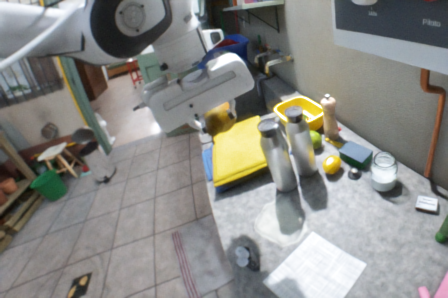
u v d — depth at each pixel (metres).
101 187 0.801
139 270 0.427
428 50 0.179
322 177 0.541
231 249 0.295
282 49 1.133
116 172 1.030
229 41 1.400
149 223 0.750
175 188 1.137
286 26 1.005
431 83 0.444
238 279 0.231
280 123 0.807
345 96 0.734
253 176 0.527
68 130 0.813
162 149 1.541
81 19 0.095
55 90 0.721
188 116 0.271
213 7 1.962
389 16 0.200
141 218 0.753
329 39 0.720
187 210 0.983
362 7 0.226
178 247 0.684
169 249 0.646
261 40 1.476
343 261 0.304
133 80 2.939
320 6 0.713
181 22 0.221
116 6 0.113
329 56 0.749
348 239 0.357
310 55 0.868
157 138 1.698
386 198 0.465
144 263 0.480
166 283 0.442
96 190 0.746
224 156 0.541
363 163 0.563
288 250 0.322
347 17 0.251
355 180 0.530
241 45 1.220
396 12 0.192
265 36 1.360
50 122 0.653
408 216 0.406
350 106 0.726
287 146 0.452
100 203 0.669
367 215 0.419
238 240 0.323
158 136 1.729
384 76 0.556
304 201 0.458
